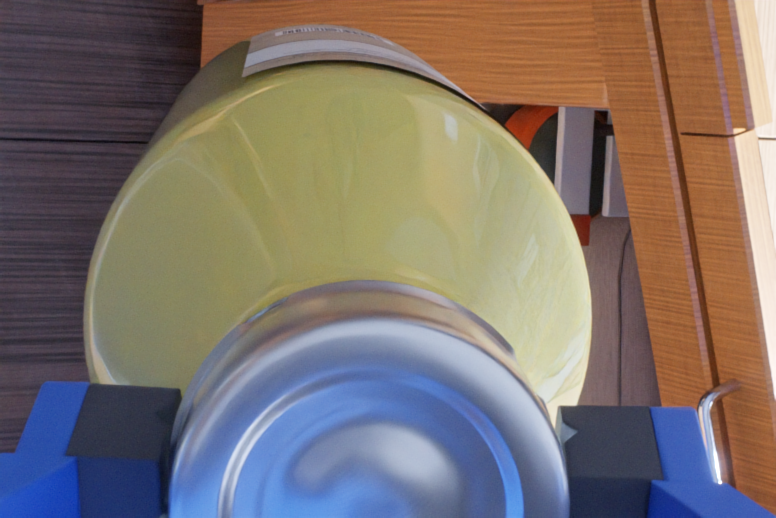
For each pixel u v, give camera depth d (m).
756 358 1.100
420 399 0.164
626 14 1.104
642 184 1.142
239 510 0.165
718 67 1.050
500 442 0.164
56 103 1.644
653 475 0.174
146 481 0.174
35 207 1.643
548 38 1.195
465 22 1.276
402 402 0.164
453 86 0.271
